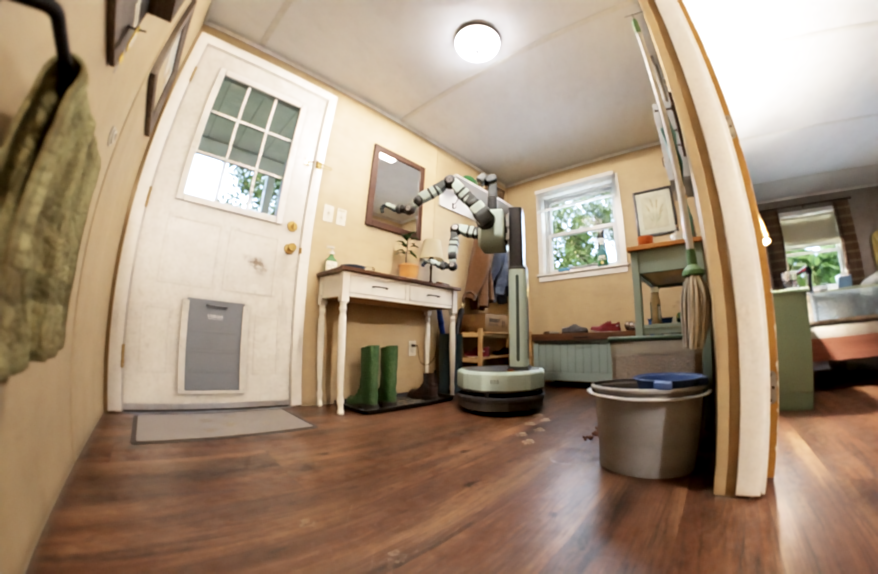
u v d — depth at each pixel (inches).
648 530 21.12
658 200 104.97
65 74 6.65
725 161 28.28
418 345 96.70
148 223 44.36
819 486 20.40
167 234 47.23
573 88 84.78
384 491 29.74
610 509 25.49
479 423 60.28
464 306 115.70
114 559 10.27
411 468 36.67
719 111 29.30
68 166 9.16
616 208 113.95
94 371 29.51
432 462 39.11
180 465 26.27
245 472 28.85
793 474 24.28
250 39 59.40
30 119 5.98
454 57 74.19
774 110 79.95
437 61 75.33
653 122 96.82
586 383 111.89
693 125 31.09
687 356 39.37
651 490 28.15
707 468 31.00
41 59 6.61
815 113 75.90
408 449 43.82
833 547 12.42
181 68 47.59
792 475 24.14
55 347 9.87
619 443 33.87
